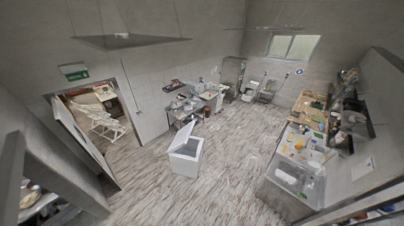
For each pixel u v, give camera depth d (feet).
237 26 14.980
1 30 4.462
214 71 15.485
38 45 5.173
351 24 10.615
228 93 17.314
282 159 7.409
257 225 7.212
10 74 4.981
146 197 8.444
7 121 3.878
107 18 6.351
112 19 6.506
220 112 15.508
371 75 7.670
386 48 9.990
